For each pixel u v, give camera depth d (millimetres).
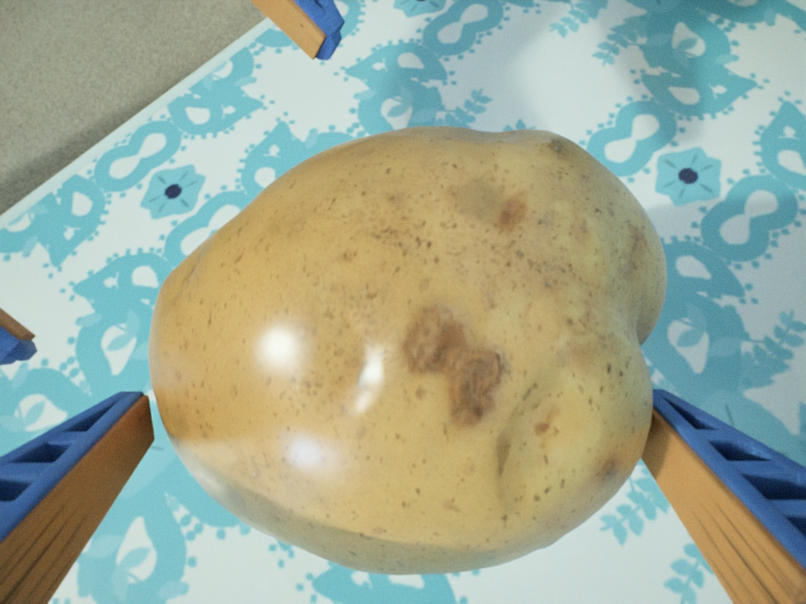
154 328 93
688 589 157
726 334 181
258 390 77
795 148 203
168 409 91
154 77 1073
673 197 200
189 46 1094
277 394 76
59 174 228
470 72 227
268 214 83
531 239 77
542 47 229
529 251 76
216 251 85
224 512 174
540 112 218
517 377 73
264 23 249
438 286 73
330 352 74
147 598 167
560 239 79
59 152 1027
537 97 220
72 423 92
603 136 211
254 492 84
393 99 226
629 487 167
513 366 73
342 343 74
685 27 227
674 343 181
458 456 73
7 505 72
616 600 157
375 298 74
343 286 75
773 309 183
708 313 184
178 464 180
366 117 223
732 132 208
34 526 71
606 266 82
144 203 217
